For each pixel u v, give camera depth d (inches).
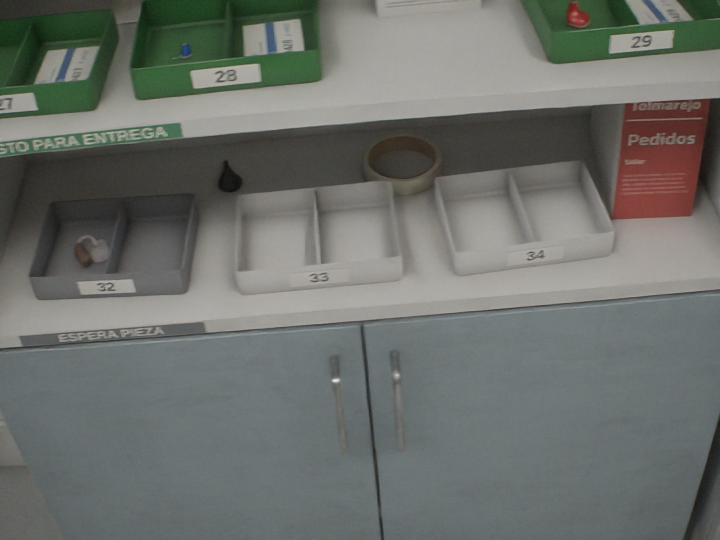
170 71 37.55
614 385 48.40
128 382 46.41
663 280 44.17
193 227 46.99
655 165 44.88
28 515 66.58
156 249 47.24
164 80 37.79
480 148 51.04
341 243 46.80
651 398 49.24
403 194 48.91
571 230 46.53
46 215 47.37
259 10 41.61
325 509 53.75
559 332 45.74
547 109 52.23
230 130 37.75
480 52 39.22
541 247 44.43
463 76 38.17
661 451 52.19
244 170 50.91
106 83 39.35
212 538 55.13
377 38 40.28
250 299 44.82
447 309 44.49
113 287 44.88
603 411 49.65
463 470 52.12
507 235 46.54
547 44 38.32
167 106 37.99
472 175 47.71
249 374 46.44
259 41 40.29
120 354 45.16
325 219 47.96
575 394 48.66
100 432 48.69
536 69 38.26
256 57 37.46
